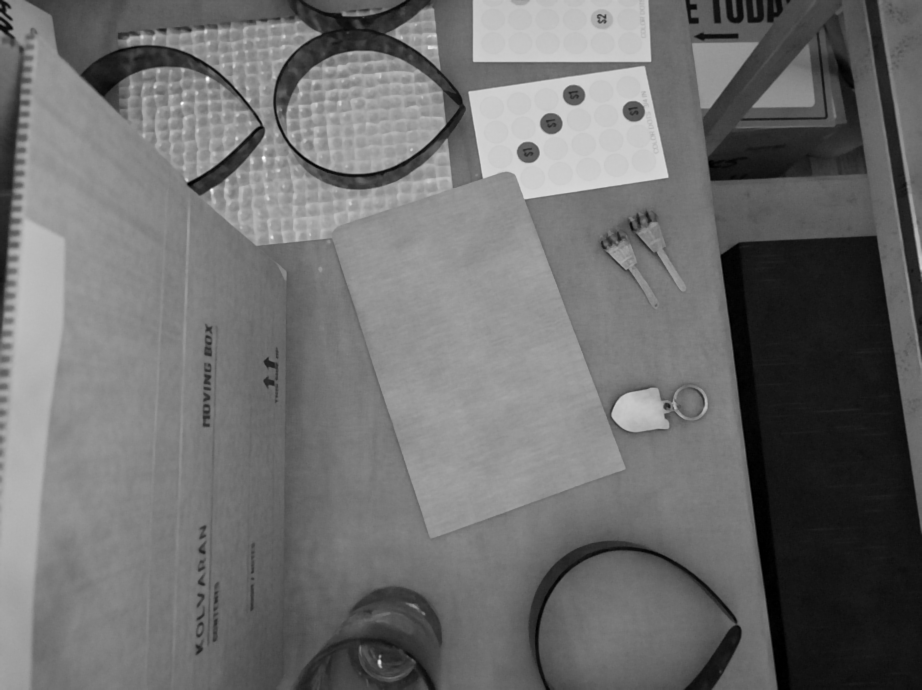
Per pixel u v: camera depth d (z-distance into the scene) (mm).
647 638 441
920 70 473
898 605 842
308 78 505
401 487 457
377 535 452
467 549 450
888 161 482
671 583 446
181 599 289
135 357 250
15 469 178
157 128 498
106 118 233
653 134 496
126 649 237
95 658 216
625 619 443
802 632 837
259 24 512
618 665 438
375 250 482
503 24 511
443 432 461
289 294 478
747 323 902
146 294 261
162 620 267
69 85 210
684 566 448
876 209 498
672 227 486
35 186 191
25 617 181
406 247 482
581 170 492
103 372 226
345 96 502
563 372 468
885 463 870
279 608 434
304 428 463
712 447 461
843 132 1151
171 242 286
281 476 449
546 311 474
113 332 234
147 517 256
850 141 1178
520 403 464
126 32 511
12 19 477
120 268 240
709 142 844
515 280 478
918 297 455
